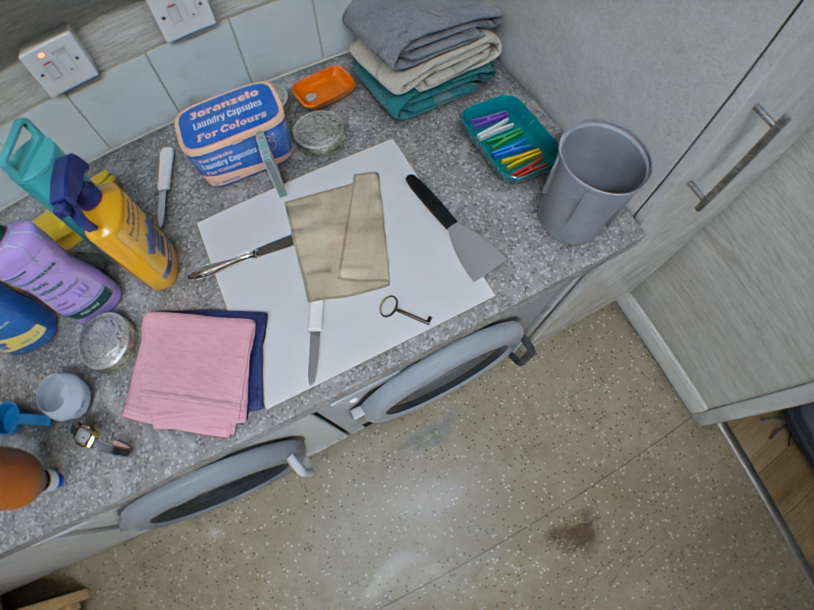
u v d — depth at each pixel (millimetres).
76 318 593
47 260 485
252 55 735
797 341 937
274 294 635
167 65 669
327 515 1344
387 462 1403
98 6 535
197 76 716
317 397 581
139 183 718
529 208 685
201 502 1058
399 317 620
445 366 863
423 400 1205
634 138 556
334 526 1331
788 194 818
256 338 598
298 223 675
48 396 553
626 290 1397
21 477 431
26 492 437
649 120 561
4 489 404
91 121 677
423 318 619
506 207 686
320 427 1023
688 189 632
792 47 351
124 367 598
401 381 875
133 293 641
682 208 731
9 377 592
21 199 717
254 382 576
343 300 630
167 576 1266
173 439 561
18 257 448
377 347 604
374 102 773
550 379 1495
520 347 1428
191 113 644
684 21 437
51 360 602
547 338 1435
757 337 1056
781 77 407
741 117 459
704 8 406
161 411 558
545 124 751
